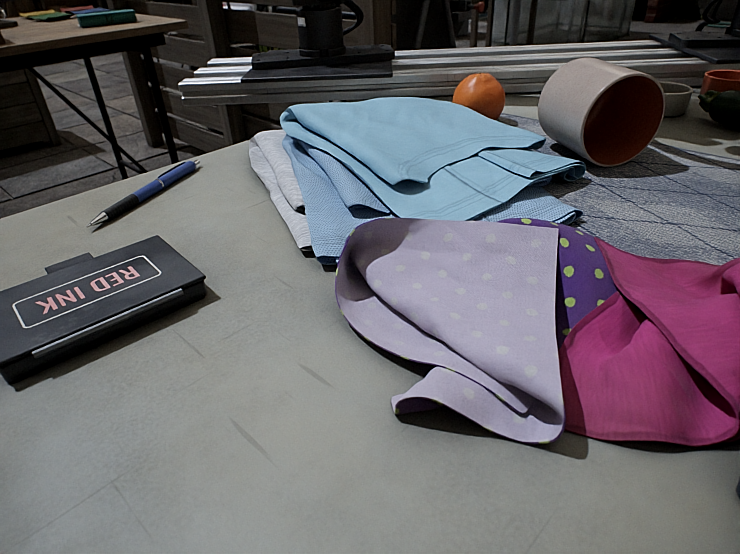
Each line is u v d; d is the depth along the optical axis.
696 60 0.676
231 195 0.451
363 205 0.395
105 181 2.462
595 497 0.199
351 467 0.215
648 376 0.229
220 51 2.018
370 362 0.267
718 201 0.400
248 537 0.192
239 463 0.219
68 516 0.202
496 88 0.554
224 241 0.382
